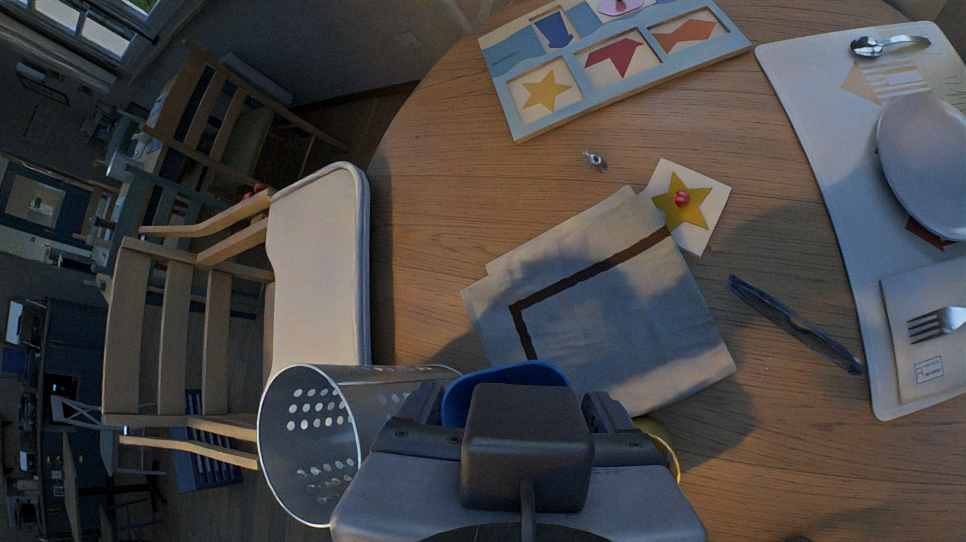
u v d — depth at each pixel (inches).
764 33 12.36
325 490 10.46
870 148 9.47
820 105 10.68
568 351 13.25
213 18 47.52
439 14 44.02
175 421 22.26
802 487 8.50
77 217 194.60
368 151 65.04
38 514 70.37
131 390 20.31
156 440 19.37
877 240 8.93
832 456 8.29
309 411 11.85
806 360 9.57
